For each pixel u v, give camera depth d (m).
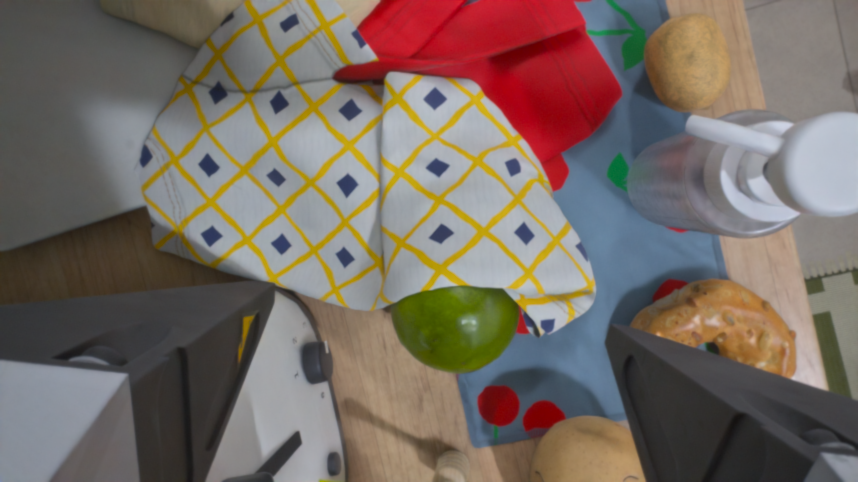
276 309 0.339
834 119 0.167
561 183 0.354
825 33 1.158
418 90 0.331
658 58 0.305
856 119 0.167
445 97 0.336
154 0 0.343
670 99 0.310
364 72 0.331
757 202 0.211
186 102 0.359
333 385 0.382
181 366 0.077
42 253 0.401
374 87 0.343
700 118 0.181
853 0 1.148
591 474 0.293
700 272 0.348
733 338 0.324
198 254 0.373
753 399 0.088
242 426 0.262
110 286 0.397
